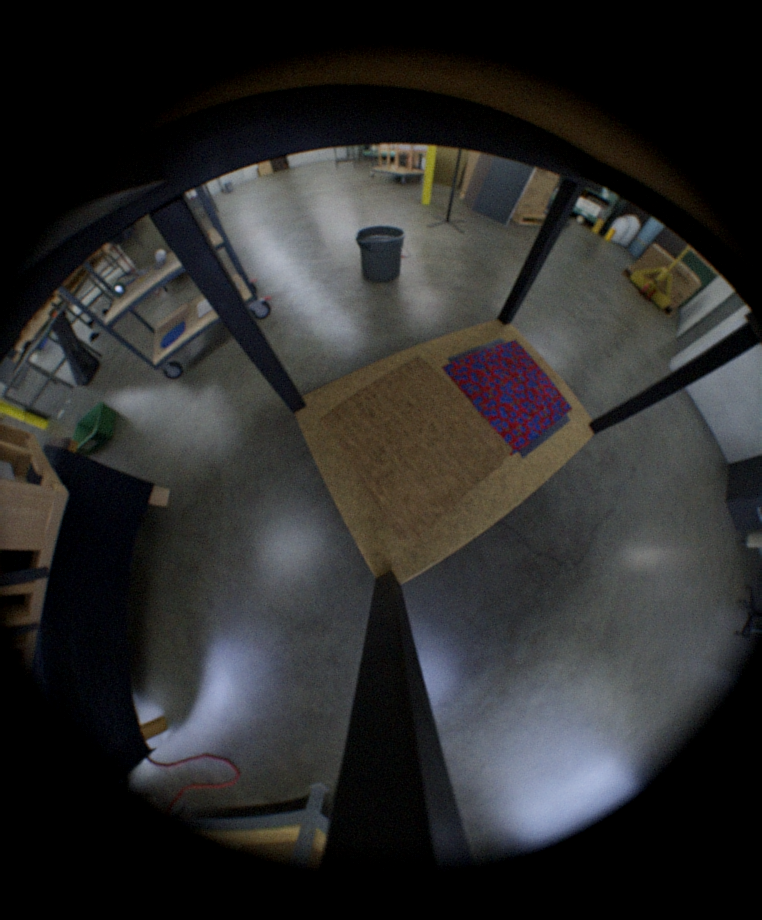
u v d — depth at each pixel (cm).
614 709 43.8
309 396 64.1
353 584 71.2
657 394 34.6
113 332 54.1
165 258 60.6
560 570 70.0
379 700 10.4
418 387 58.0
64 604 26.8
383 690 11.3
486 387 64.7
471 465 51.5
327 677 59.7
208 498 80.0
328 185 253.3
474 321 108.8
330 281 122.3
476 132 13.4
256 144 9.6
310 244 146.2
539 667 57.8
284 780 39.9
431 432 53.9
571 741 41.6
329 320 108.8
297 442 87.1
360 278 122.5
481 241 150.4
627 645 54.9
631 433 88.5
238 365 101.1
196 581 69.1
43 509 22.8
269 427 89.3
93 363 108.1
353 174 299.1
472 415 55.3
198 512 78.1
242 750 44.2
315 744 48.7
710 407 86.8
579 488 79.9
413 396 57.1
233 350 105.0
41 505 22.2
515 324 109.7
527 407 62.8
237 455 85.7
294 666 60.7
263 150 10.5
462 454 52.3
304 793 37.6
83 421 82.9
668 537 69.2
